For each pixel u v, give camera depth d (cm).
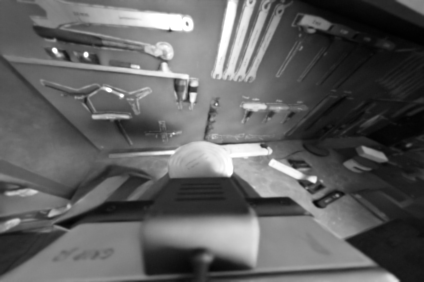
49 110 33.6
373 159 77.6
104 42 24.9
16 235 67.2
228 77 37.9
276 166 61.5
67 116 37.9
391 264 94.0
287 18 28.8
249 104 46.5
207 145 14.2
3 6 20.1
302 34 32.0
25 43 23.9
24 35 23.0
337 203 48.6
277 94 47.6
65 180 36.4
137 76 32.6
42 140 31.1
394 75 50.7
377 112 75.9
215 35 28.7
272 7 26.7
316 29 29.7
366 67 45.3
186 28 26.2
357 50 38.8
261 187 50.0
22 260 71.7
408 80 54.6
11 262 70.6
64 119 38.0
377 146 95.5
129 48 26.5
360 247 100.7
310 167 61.2
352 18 31.0
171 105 42.1
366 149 81.7
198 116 48.8
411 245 107.2
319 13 29.2
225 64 34.5
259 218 5.4
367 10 26.3
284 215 5.7
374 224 43.6
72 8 21.2
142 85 34.7
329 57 39.1
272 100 49.7
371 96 60.9
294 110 53.9
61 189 34.9
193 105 43.7
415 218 40.9
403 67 48.3
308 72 40.7
